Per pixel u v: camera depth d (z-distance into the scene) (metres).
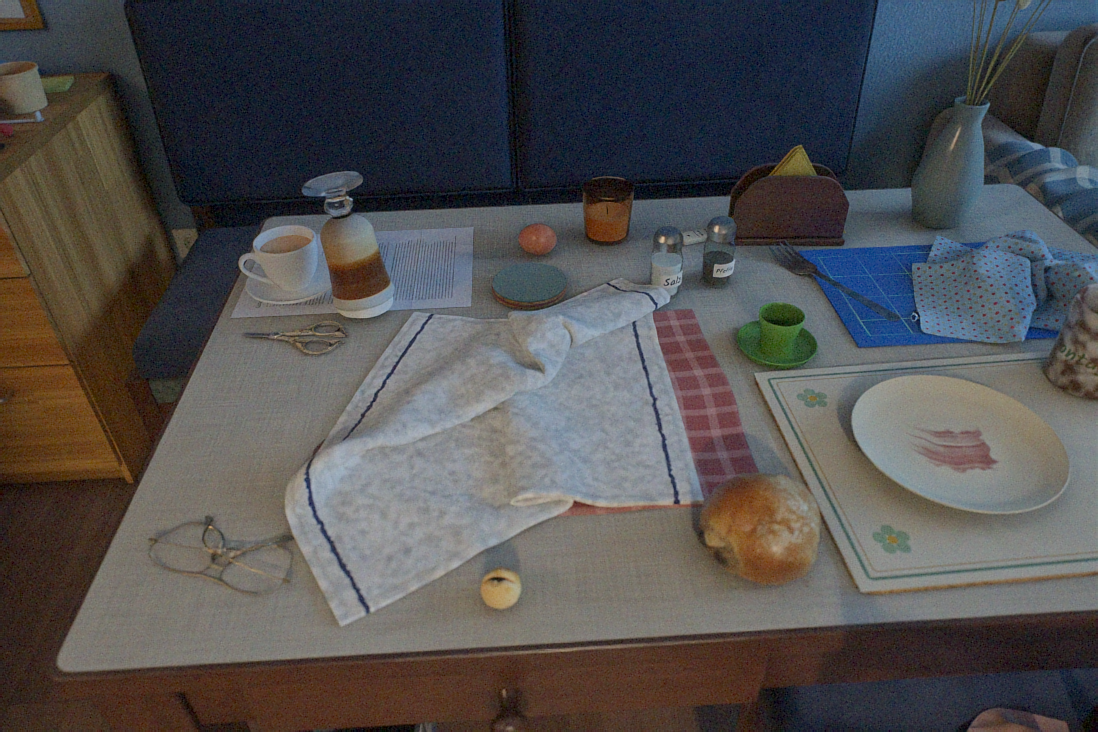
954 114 1.042
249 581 0.661
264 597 0.648
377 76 1.703
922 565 0.654
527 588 0.650
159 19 1.629
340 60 1.683
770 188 1.042
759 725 0.928
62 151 1.572
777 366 0.866
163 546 0.693
